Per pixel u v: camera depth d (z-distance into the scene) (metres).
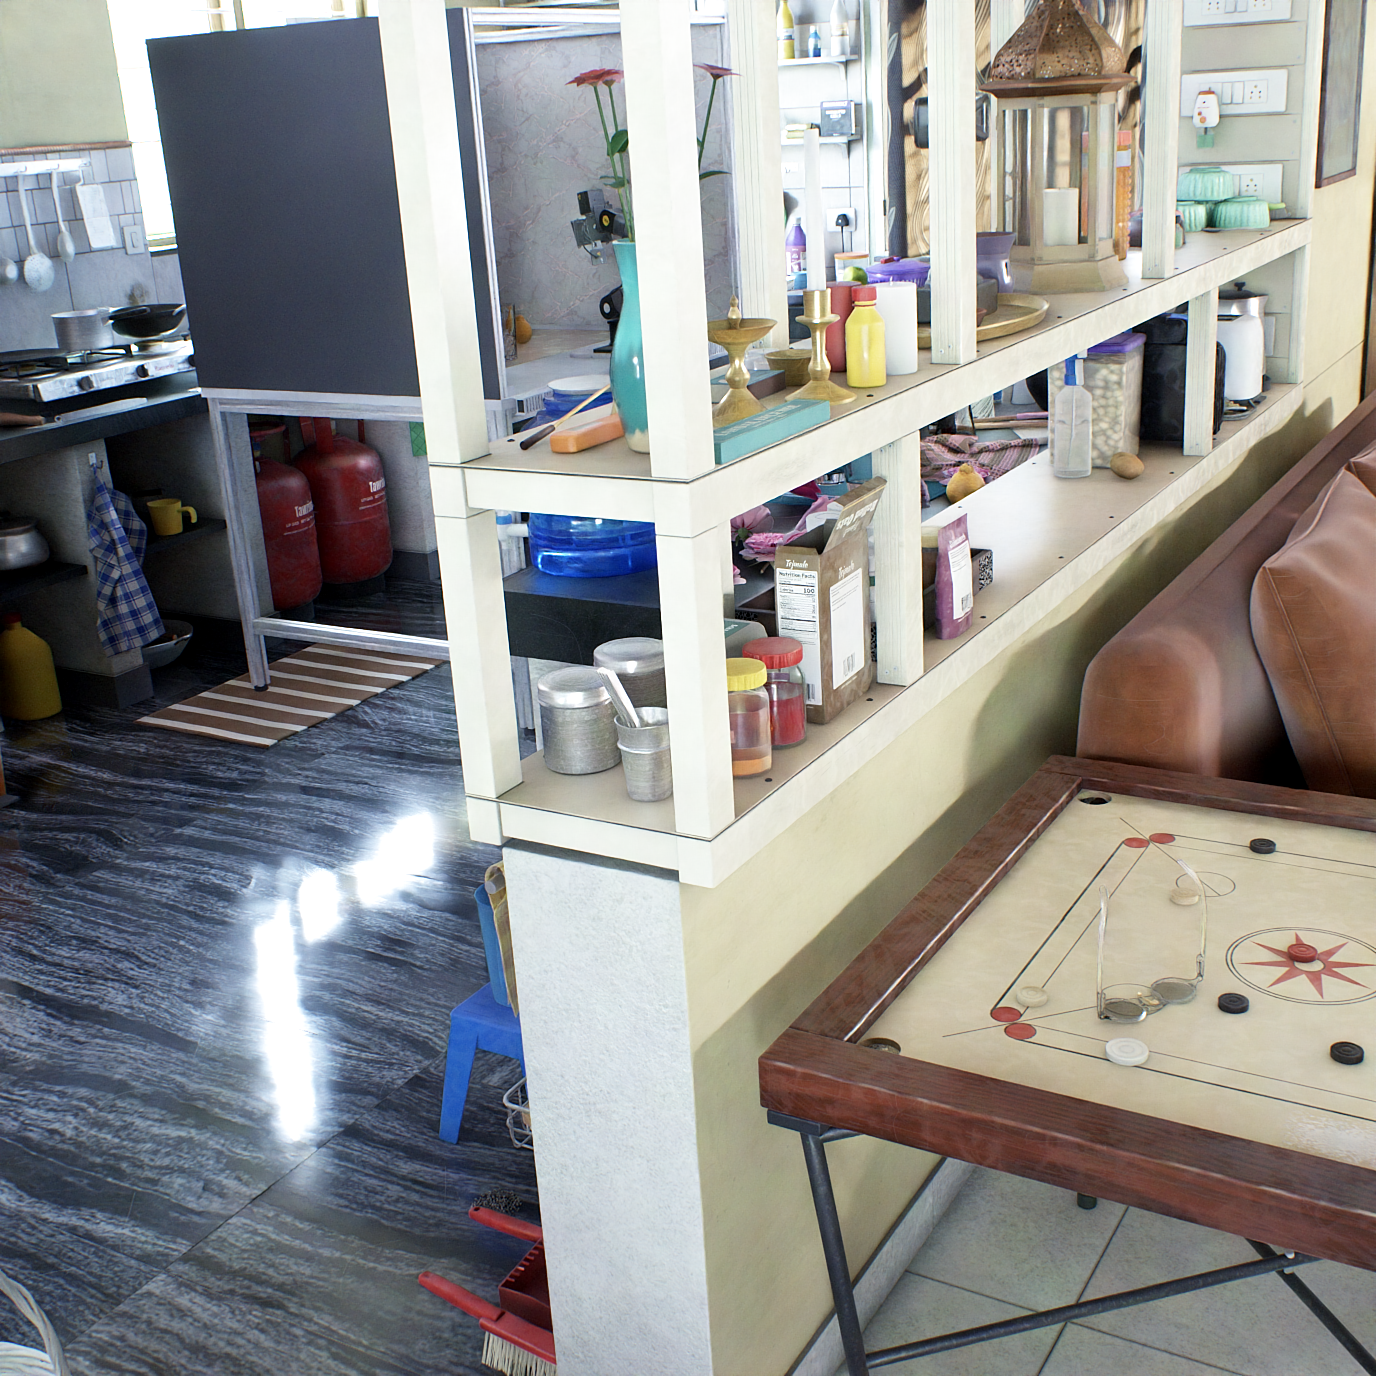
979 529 2.729
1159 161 2.727
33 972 3.352
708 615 1.600
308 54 4.092
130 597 4.736
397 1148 2.710
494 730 1.768
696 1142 1.795
